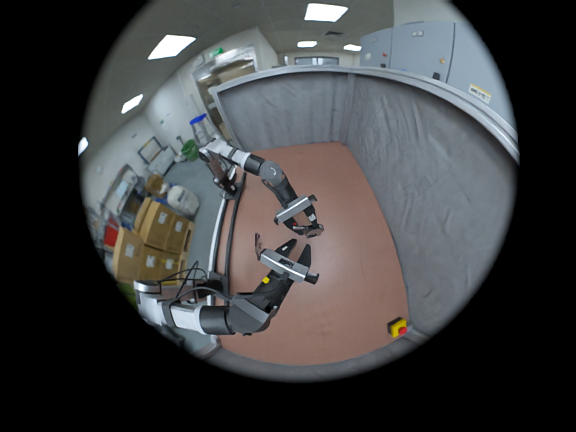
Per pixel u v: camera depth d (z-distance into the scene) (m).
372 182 0.553
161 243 0.434
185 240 0.898
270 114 0.698
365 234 0.382
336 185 0.600
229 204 0.556
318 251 0.367
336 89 0.597
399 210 0.326
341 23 0.914
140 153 1.141
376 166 0.507
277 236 0.429
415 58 0.180
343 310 0.152
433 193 0.172
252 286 0.250
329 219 0.467
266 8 0.494
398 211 0.332
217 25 0.499
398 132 0.321
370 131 0.510
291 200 0.286
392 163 0.381
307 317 0.148
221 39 0.916
